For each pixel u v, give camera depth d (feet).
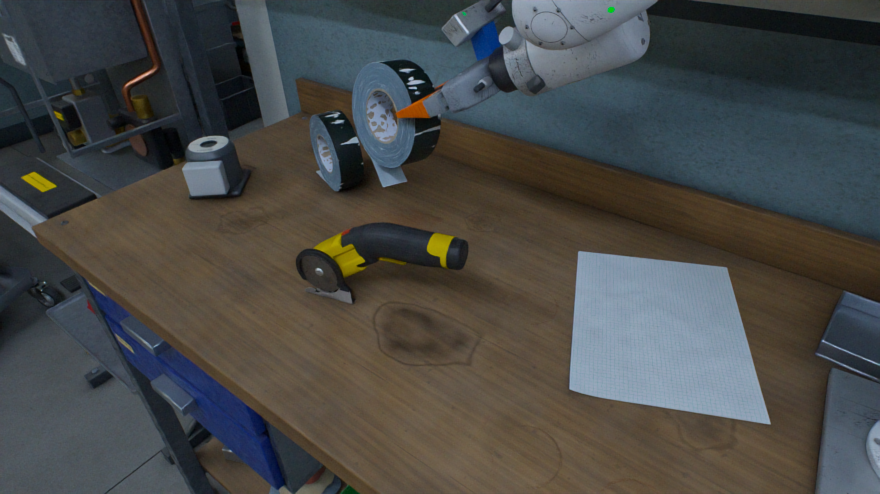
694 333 2.356
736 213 2.692
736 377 2.160
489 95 2.012
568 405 2.074
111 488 4.968
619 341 2.329
